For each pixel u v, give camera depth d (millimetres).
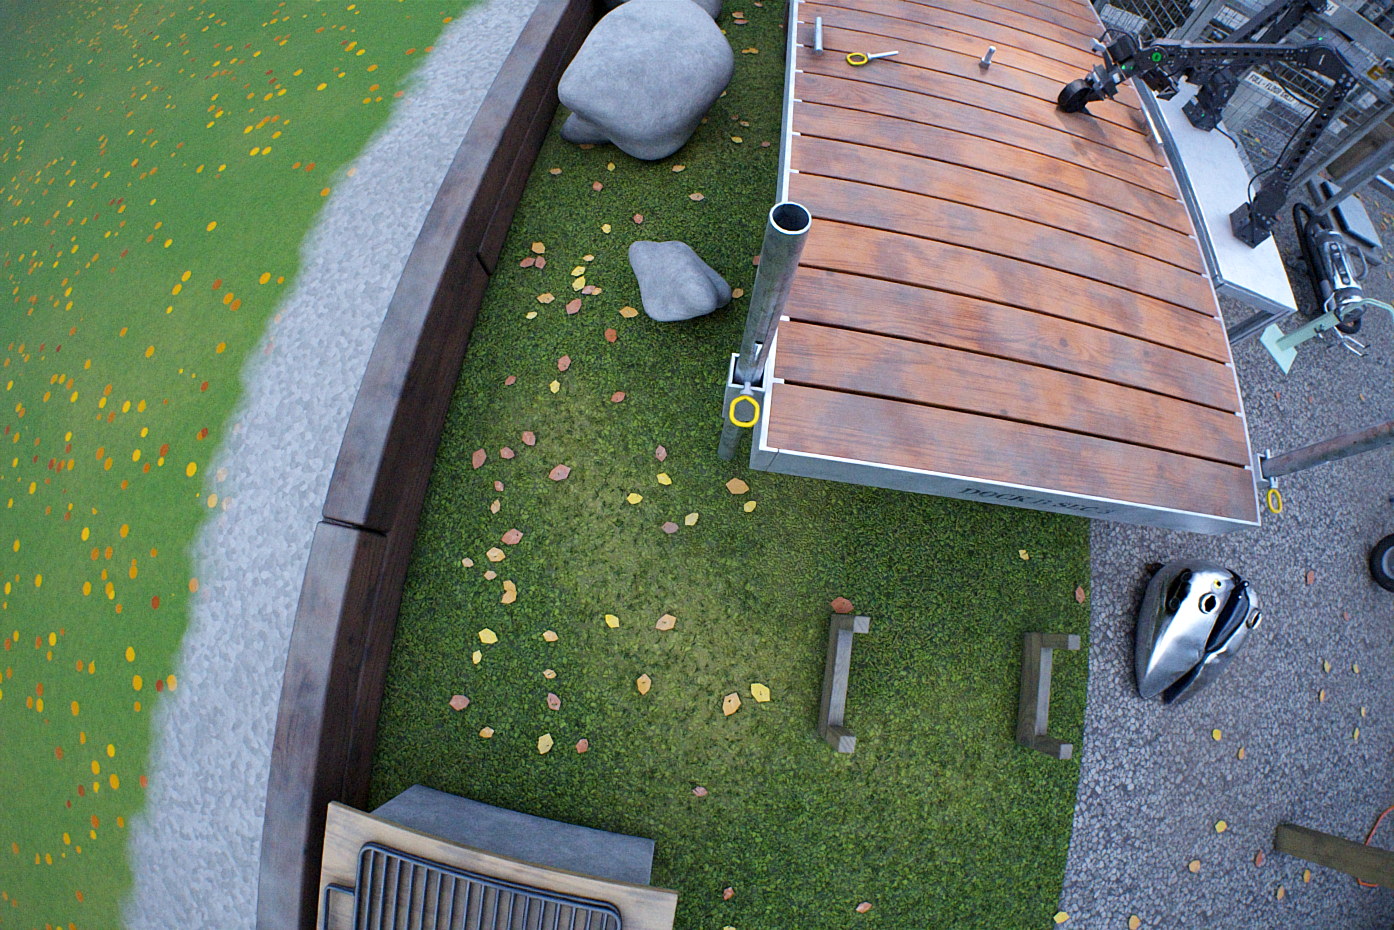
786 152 1075
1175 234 1028
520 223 1680
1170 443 871
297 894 875
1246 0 998
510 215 1652
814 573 1345
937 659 1272
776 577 1345
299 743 978
